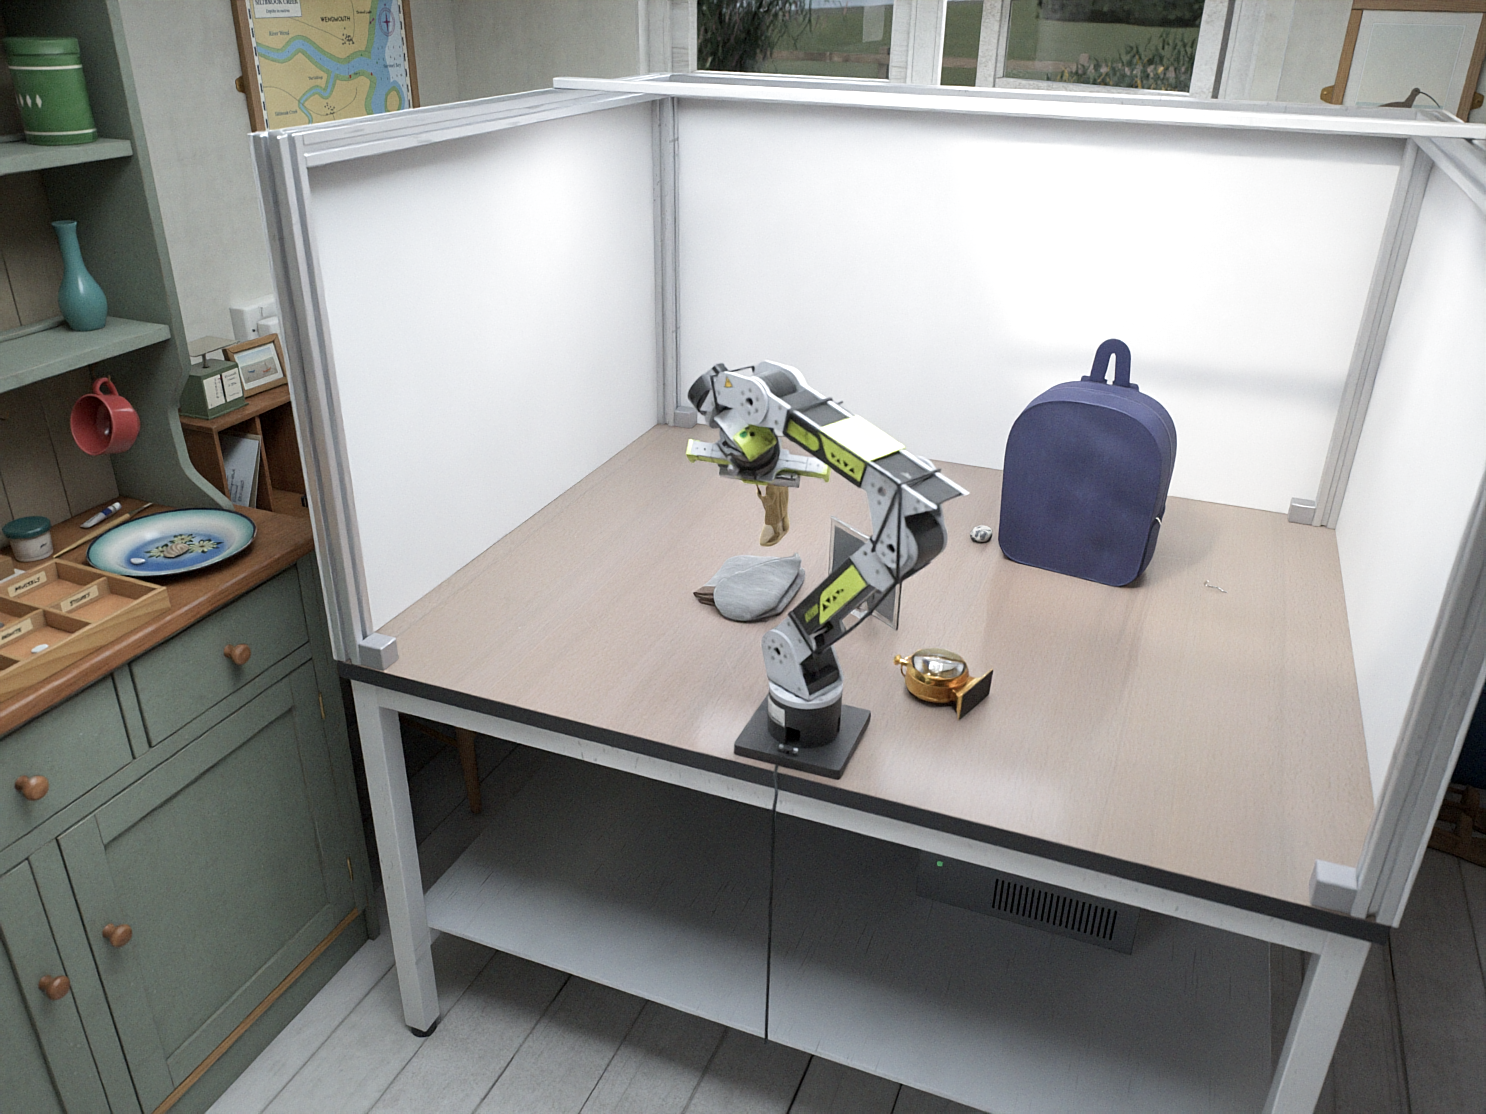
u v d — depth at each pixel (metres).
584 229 2.119
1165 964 1.875
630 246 2.300
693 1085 1.931
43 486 1.792
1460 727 1.123
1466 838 2.443
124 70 1.574
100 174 1.657
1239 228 2.020
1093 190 2.082
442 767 2.687
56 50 1.509
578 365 2.189
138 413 1.829
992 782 1.445
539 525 2.091
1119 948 1.893
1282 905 1.272
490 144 1.802
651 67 2.478
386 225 1.609
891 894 2.008
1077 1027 1.760
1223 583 1.932
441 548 1.873
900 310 2.303
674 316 2.457
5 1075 1.496
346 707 2.633
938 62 2.258
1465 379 1.365
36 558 1.712
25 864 1.457
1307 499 2.161
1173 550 2.041
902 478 1.244
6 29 1.613
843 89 2.131
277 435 2.152
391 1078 1.934
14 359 1.566
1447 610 1.089
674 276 2.422
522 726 1.605
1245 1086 1.671
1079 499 1.876
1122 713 1.585
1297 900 1.268
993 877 1.928
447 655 1.692
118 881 1.611
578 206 2.085
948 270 2.236
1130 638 1.766
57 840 1.498
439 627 1.763
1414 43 1.915
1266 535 2.102
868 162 2.208
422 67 2.490
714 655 1.703
